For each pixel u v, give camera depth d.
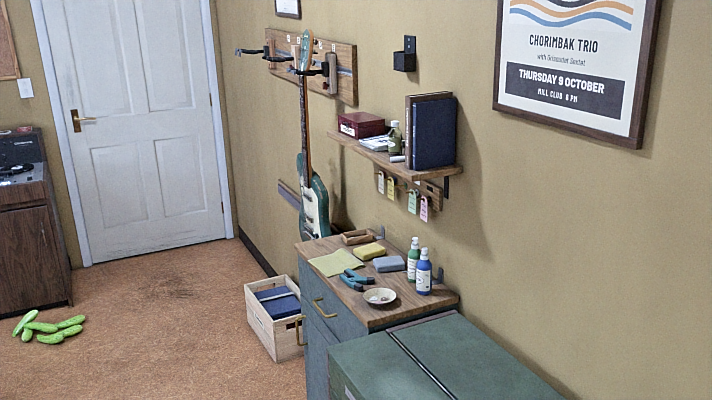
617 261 1.270
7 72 3.618
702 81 1.031
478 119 1.622
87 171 4.009
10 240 3.397
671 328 1.175
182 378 2.976
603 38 1.183
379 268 2.007
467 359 1.575
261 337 3.235
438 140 1.698
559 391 1.512
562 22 1.272
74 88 3.827
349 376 1.521
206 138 4.287
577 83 1.264
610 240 1.277
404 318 1.800
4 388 2.937
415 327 1.725
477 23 1.556
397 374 1.524
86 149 3.965
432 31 1.750
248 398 2.821
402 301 1.835
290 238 3.394
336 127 2.518
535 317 1.548
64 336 3.328
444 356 1.590
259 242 4.064
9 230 3.380
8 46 3.581
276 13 2.912
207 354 3.162
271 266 3.884
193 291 3.809
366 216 2.397
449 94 1.693
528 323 1.578
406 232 2.111
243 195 4.251
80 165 3.979
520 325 1.611
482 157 1.635
